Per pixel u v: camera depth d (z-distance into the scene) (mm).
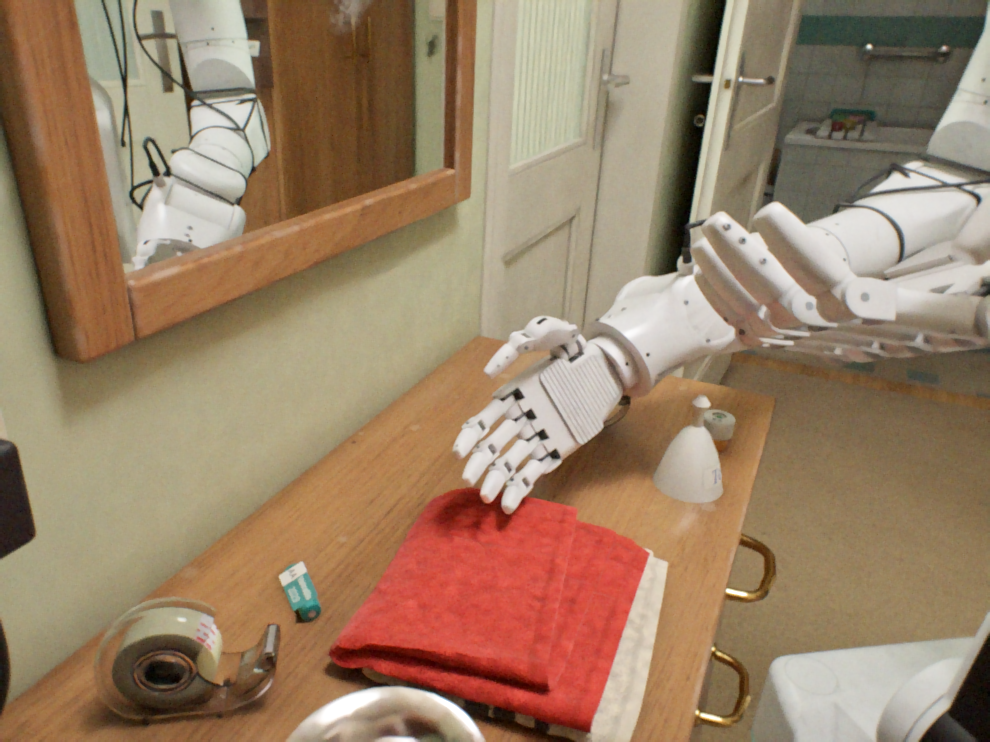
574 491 727
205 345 584
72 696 504
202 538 628
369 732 458
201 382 588
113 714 492
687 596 606
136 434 542
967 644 1181
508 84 972
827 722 1054
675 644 561
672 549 657
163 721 488
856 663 1132
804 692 1079
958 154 870
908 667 1132
